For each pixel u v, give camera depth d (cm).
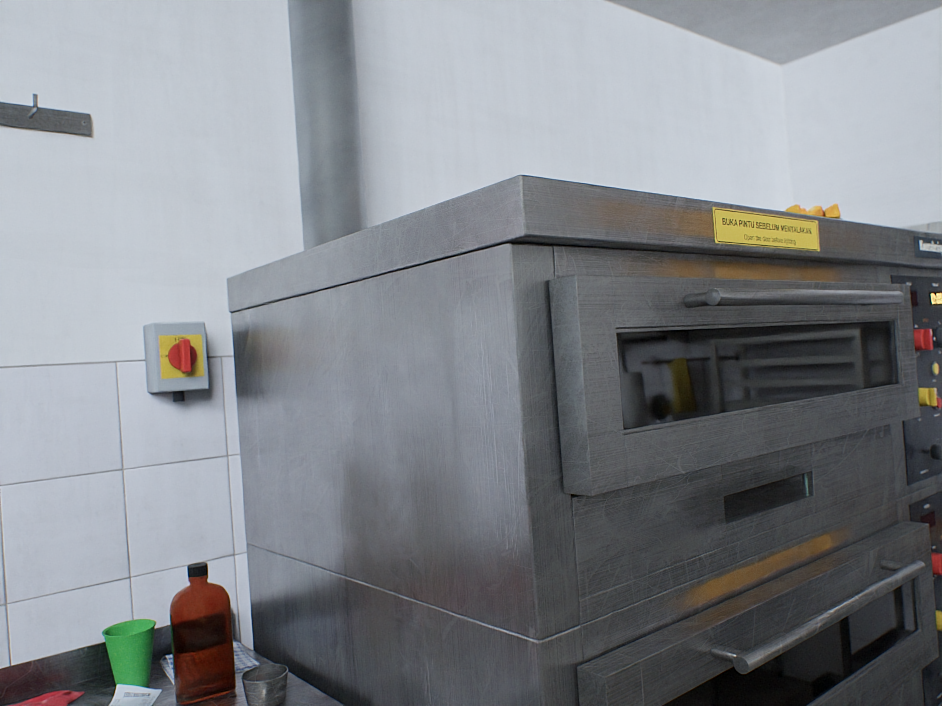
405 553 105.6
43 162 136.6
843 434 123.4
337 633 121.8
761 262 119.8
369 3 182.7
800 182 301.0
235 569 153.9
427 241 97.8
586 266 94.2
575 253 93.1
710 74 272.8
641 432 91.5
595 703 86.3
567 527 89.4
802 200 300.7
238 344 147.5
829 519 128.6
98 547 138.1
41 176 136.2
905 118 270.1
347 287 114.6
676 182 256.0
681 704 128.2
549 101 219.7
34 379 133.3
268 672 123.4
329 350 119.7
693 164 262.8
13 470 130.5
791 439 113.1
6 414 130.3
